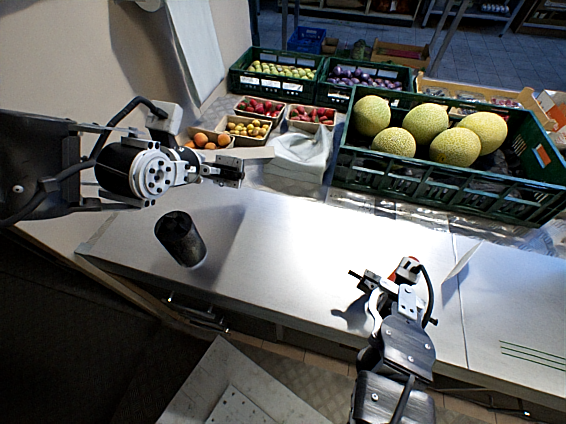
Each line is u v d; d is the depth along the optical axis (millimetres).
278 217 702
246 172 871
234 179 386
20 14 452
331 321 548
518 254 641
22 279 1383
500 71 2706
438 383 999
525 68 2745
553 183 709
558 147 931
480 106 895
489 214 747
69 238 635
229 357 769
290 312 559
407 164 707
